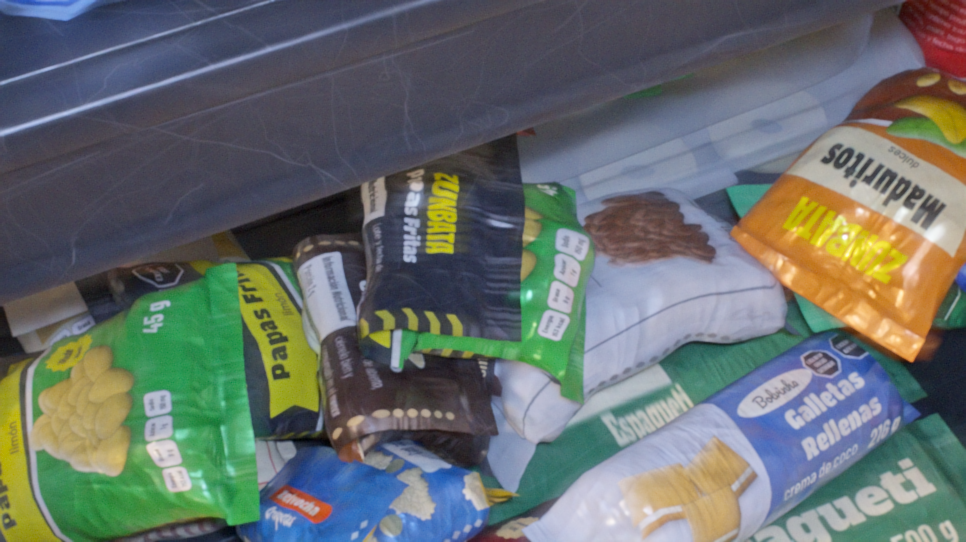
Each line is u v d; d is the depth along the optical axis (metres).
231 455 0.754
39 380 0.776
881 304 0.826
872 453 0.866
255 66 0.448
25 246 0.461
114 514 0.755
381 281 0.766
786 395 0.812
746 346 0.908
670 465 0.763
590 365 0.829
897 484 0.853
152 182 0.464
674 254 0.847
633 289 0.834
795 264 0.852
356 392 0.771
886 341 0.830
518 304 0.769
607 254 0.852
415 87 0.480
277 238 0.992
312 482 0.785
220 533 0.873
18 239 0.458
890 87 0.877
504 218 0.787
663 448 0.770
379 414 0.767
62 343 0.791
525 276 0.781
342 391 0.773
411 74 0.477
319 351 0.823
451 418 0.788
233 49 0.446
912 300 0.820
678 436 0.778
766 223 0.849
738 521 0.768
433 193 0.786
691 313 0.839
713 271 0.841
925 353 0.936
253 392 0.819
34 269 0.465
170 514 0.752
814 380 0.824
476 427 0.799
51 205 0.455
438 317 0.757
